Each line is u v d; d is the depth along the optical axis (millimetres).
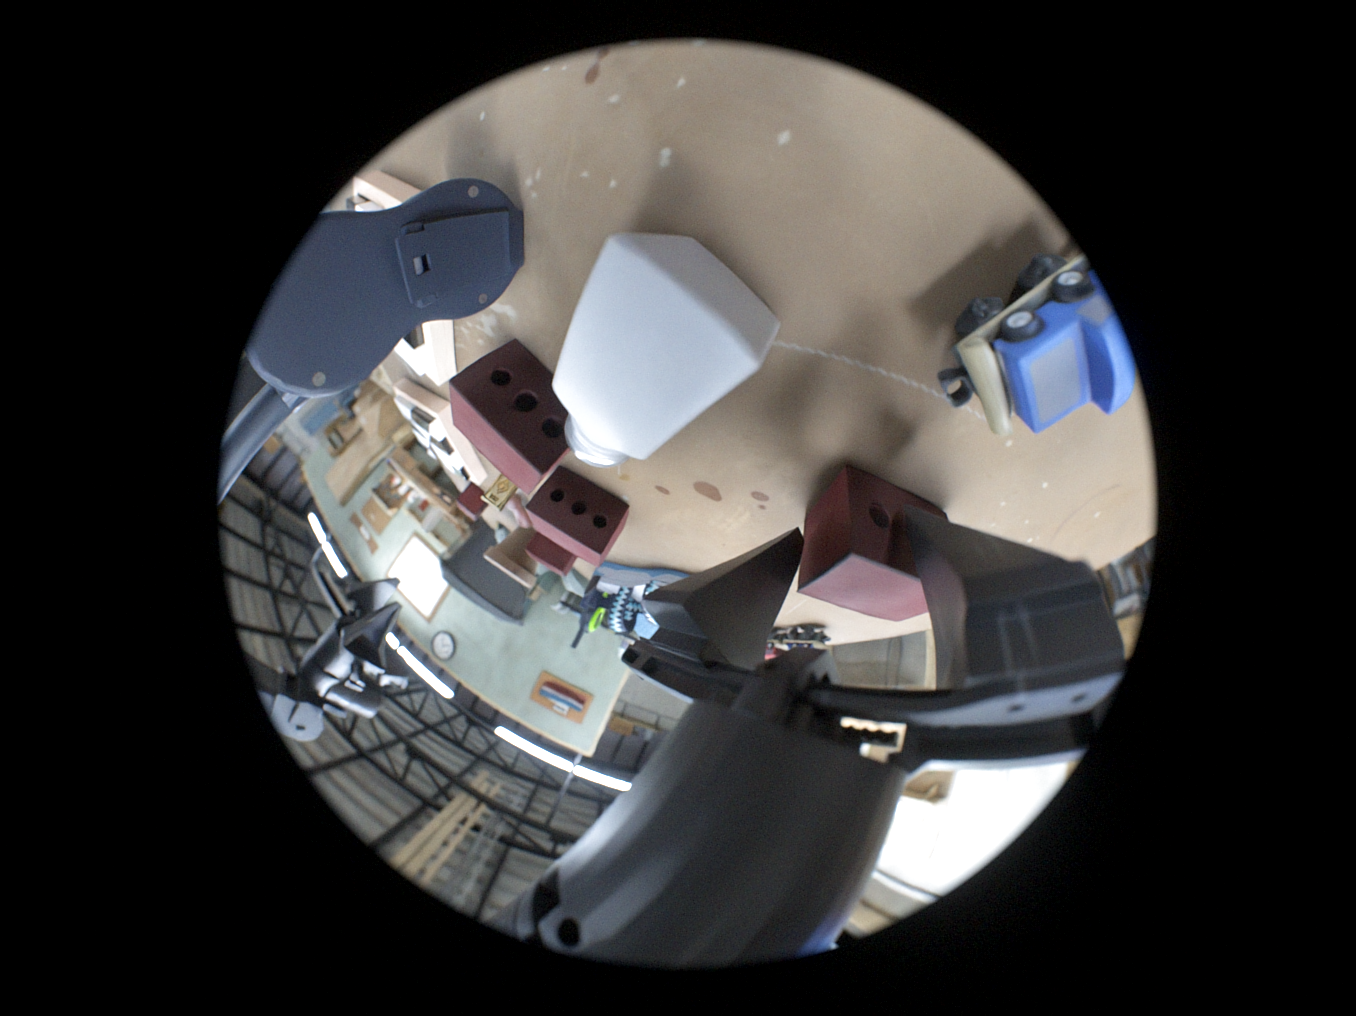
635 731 3692
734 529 188
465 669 1603
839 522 98
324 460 1576
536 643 2012
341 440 1852
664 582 299
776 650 339
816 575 103
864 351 68
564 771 2189
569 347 59
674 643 84
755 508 160
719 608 83
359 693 95
